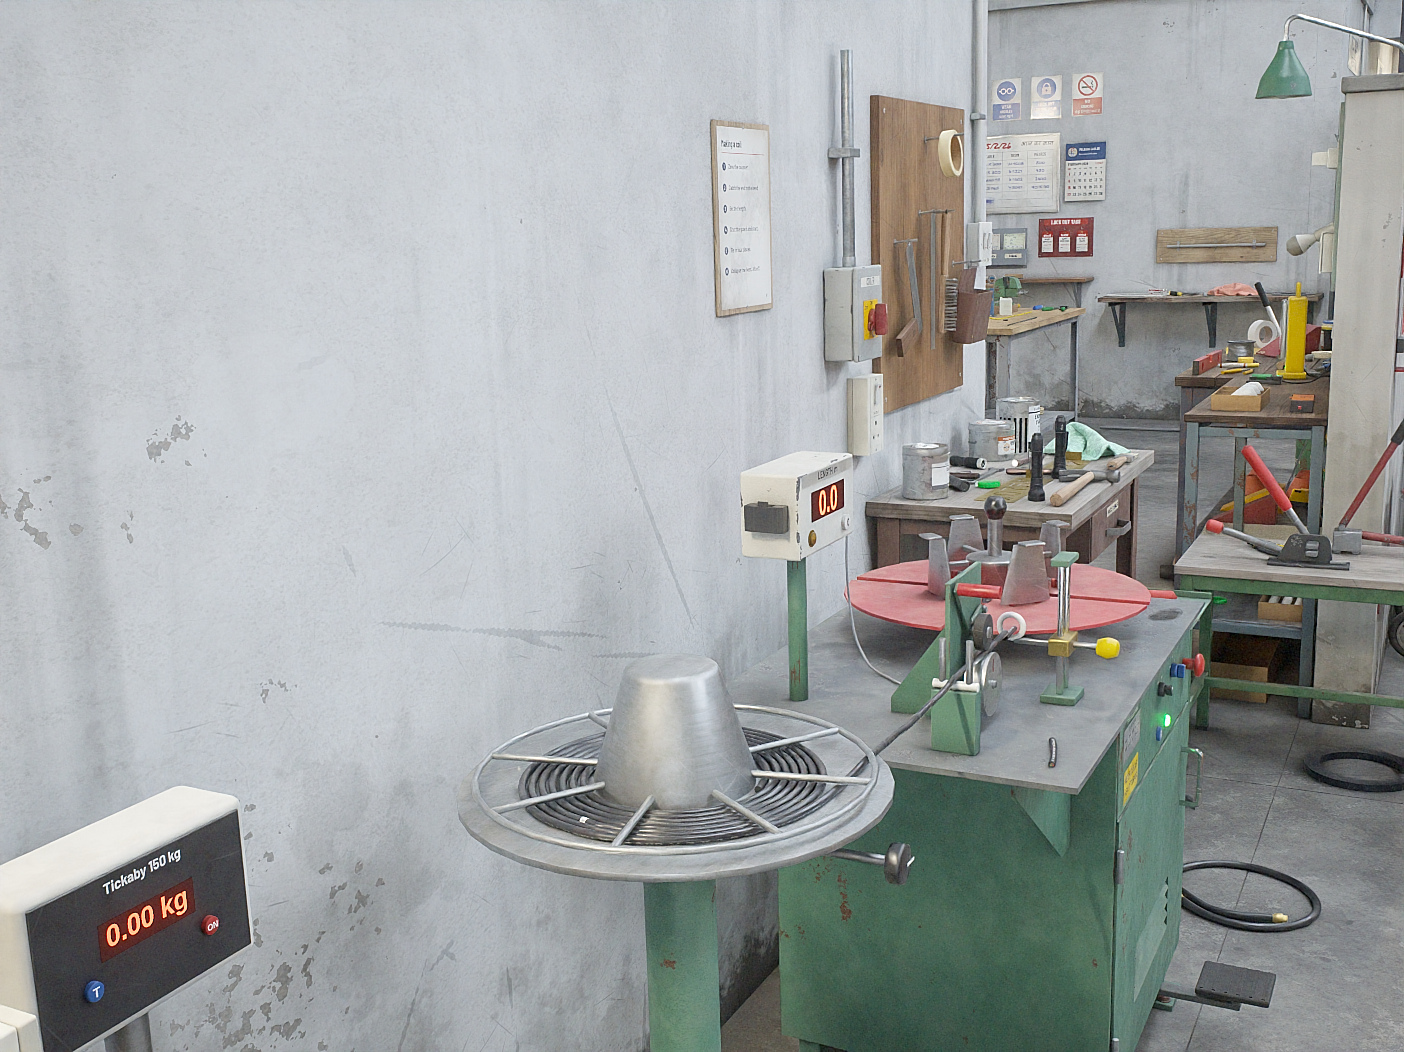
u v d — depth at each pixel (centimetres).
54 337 132.1
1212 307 987.3
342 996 173.3
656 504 233.4
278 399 157.5
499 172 190.2
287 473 159.5
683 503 241.5
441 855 188.8
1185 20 961.0
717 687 154.4
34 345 130.3
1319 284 954.9
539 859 140.6
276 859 161.9
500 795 156.8
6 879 115.3
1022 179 1028.0
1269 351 586.0
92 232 135.0
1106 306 1019.7
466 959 195.3
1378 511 396.4
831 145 286.4
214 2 146.0
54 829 135.6
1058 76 1004.4
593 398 214.4
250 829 158.0
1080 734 196.8
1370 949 288.5
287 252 157.3
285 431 158.8
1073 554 208.0
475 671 192.8
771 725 175.7
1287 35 447.2
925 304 335.8
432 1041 189.7
